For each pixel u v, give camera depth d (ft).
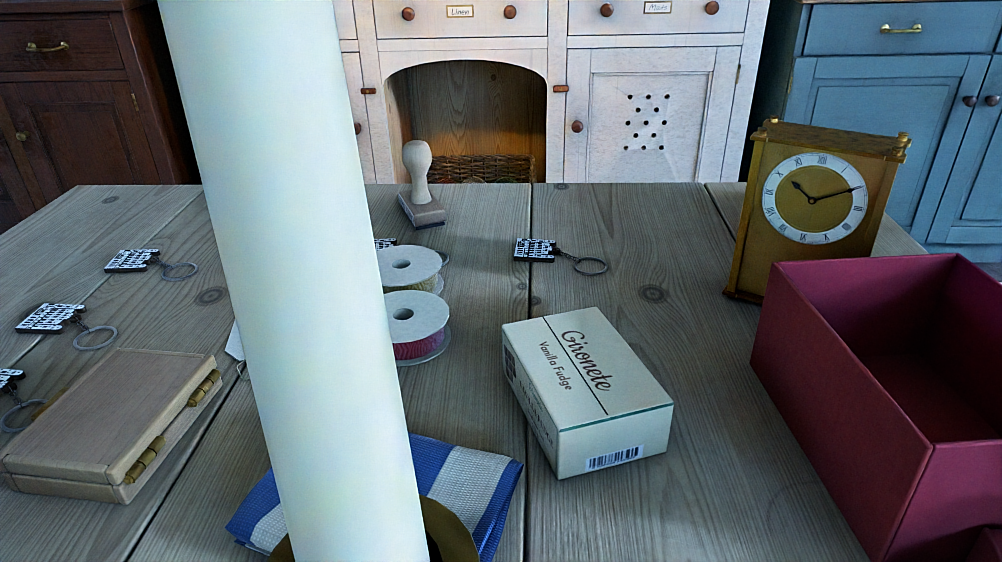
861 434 1.061
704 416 1.352
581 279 1.834
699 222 2.120
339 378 0.246
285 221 0.211
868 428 1.041
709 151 6.038
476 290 1.800
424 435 1.327
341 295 0.232
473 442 1.307
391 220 2.196
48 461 1.171
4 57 6.048
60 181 6.718
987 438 1.264
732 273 1.691
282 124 0.197
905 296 1.407
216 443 1.324
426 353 1.546
